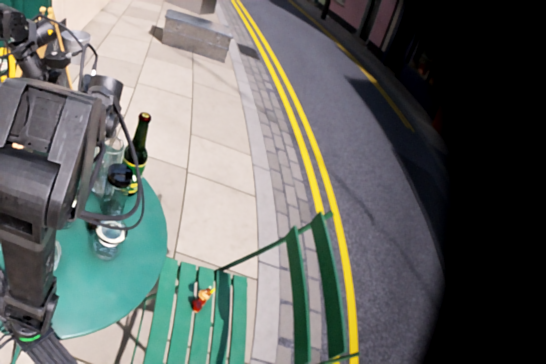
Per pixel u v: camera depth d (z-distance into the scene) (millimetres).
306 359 427
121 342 1192
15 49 685
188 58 2901
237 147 1937
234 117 2182
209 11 4168
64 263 671
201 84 2527
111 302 603
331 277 468
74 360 514
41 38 677
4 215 305
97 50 2984
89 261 669
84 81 588
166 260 940
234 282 854
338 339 378
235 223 1523
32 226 274
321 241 542
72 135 250
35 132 286
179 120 2156
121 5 4192
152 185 1747
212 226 1527
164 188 1726
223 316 788
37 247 310
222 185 1714
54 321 587
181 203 1646
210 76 2643
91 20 3648
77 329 572
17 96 268
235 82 2586
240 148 1929
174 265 925
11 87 271
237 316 778
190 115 2198
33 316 466
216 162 1845
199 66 2784
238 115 2202
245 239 1447
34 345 533
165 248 673
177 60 2854
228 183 1719
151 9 4117
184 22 2814
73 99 253
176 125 2115
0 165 266
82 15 3286
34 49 688
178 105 2291
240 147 1936
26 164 262
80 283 637
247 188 1681
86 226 730
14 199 262
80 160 267
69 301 613
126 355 1152
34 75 714
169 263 932
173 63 2802
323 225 547
